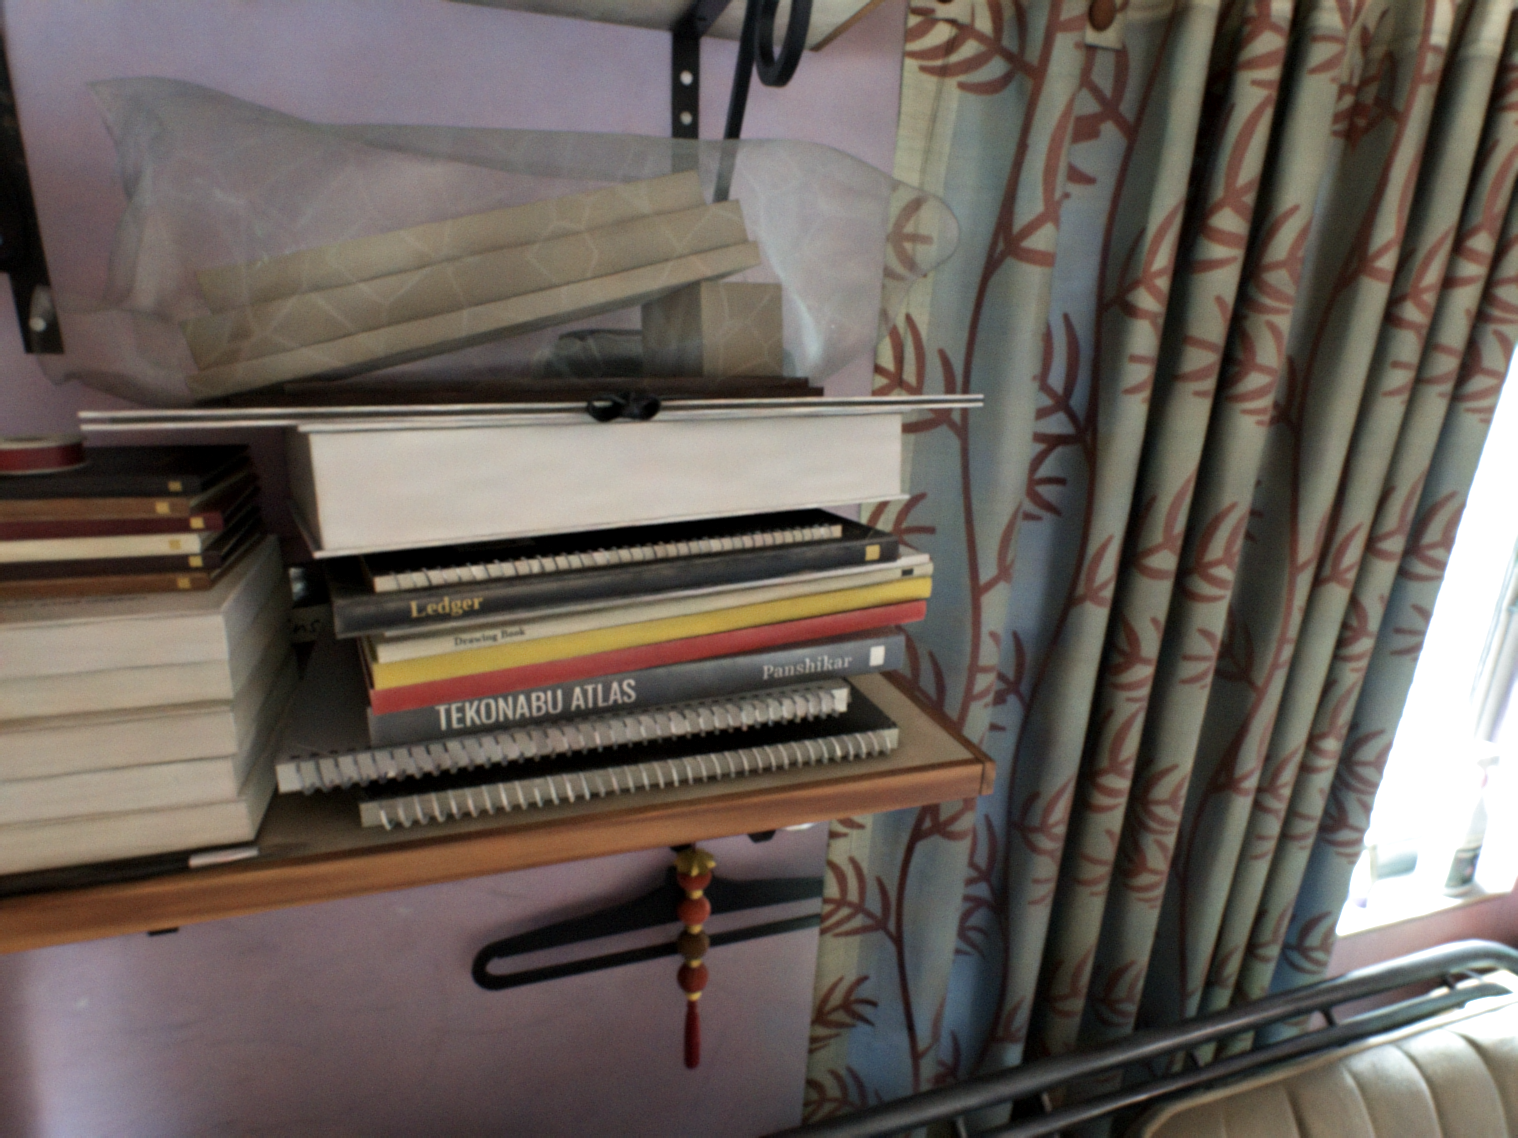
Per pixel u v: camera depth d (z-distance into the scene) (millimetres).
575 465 411
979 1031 939
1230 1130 748
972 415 680
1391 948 1291
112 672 357
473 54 599
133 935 700
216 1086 761
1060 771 795
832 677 495
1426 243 723
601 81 629
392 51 584
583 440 411
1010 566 707
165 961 714
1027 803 827
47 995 692
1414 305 739
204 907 372
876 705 525
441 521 382
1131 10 645
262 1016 755
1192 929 926
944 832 777
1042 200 613
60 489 350
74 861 369
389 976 783
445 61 595
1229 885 913
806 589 486
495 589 380
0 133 531
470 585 376
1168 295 730
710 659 460
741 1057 945
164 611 349
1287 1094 782
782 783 461
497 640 399
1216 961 980
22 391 574
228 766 377
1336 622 839
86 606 352
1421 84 671
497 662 404
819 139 689
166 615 347
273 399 376
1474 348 794
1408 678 892
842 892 825
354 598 354
